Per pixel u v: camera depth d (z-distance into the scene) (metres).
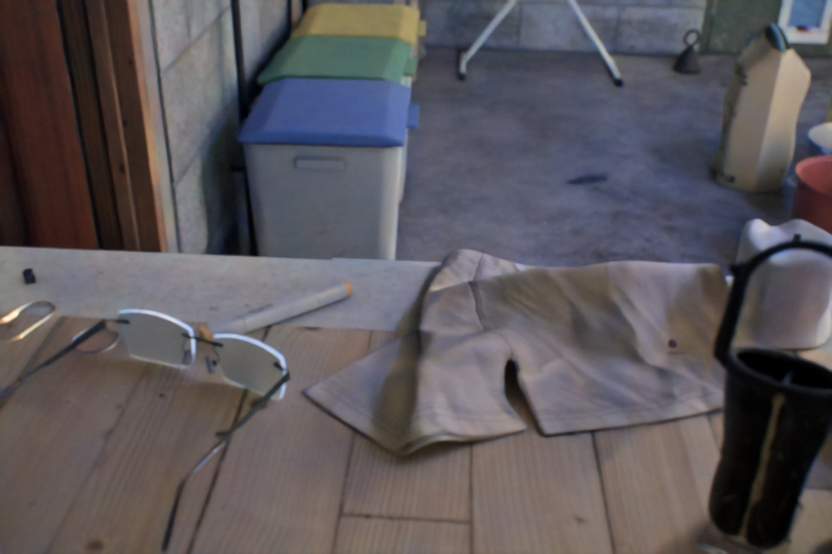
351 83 2.154
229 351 0.582
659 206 2.847
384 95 2.083
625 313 0.632
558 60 4.194
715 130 3.442
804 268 0.606
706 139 3.358
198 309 0.673
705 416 0.574
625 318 0.630
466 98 3.705
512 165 3.109
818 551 0.478
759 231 0.645
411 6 3.616
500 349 0.592
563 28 4.258
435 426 0.531
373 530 0.484
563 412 0.570
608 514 0.498
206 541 0.475
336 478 0.518
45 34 1.579
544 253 2.563
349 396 0.581
